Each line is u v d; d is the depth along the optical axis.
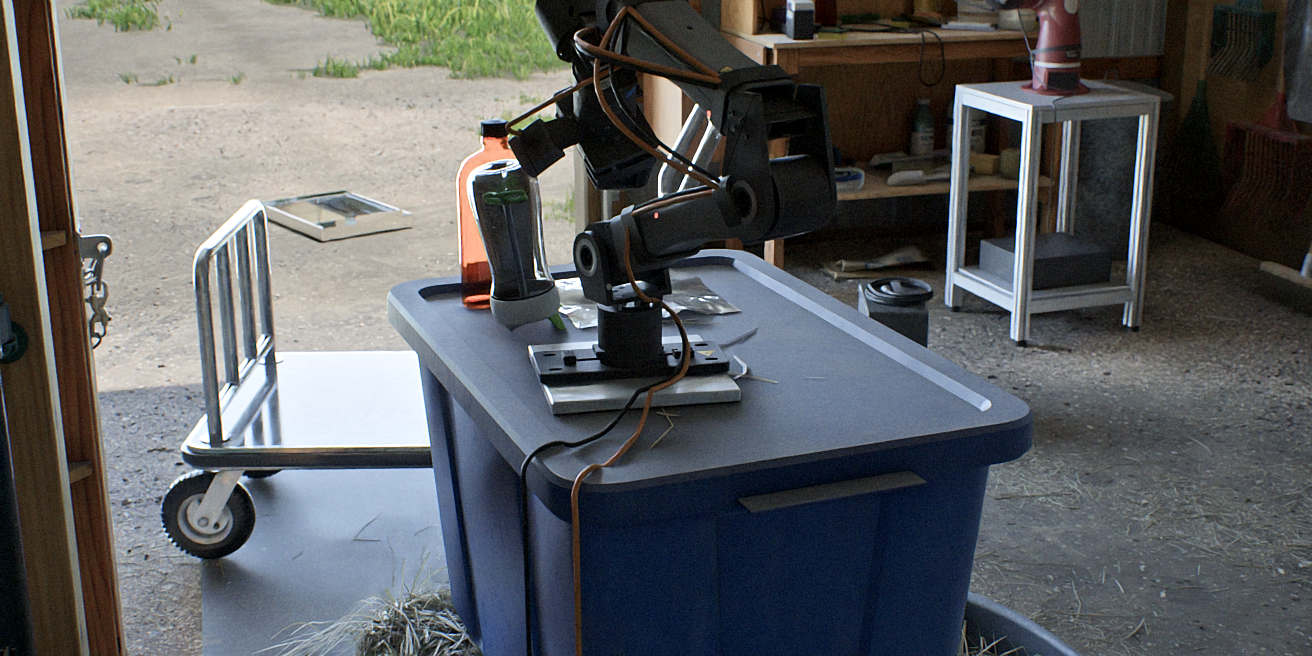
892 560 1.523
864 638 1.548
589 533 1.401
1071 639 3.183
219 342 5.060
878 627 1.544
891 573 1.528
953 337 5.085
